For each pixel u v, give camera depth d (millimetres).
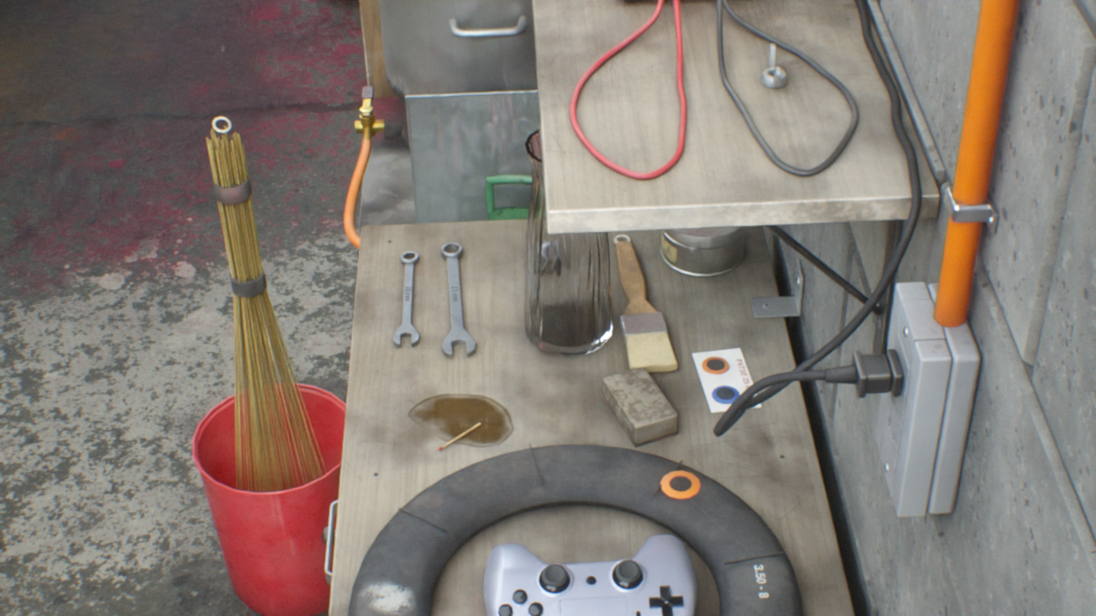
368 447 1421
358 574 1277
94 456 2591
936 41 1013
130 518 2483
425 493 1338
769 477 1381
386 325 1550
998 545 922
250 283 2047
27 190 3176
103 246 3027
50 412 2674
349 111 3370
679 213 1014
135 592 2368
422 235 1660
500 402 1462
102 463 2578
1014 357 888
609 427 1434
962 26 953
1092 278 752
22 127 3355
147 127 3342
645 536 1332
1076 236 771
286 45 3588
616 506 1341
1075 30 761
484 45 2156
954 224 915
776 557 1274
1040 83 815
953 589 1029
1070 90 771
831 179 1029
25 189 3179
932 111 1030
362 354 1518
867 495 1278
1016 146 859
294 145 3276
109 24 3683
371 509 1363
